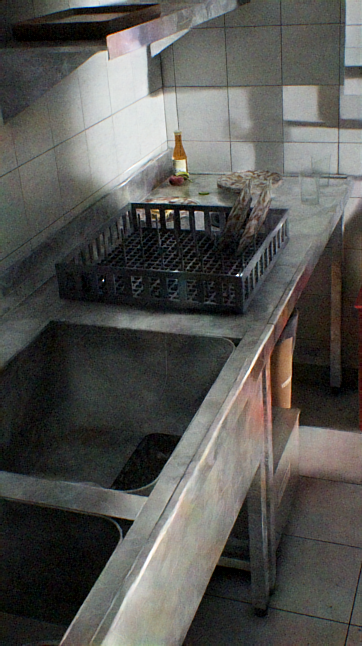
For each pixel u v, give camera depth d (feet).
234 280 6.230
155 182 9.534
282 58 9.087
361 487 8.814
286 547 8.064
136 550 4.024
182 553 4.673
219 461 5.251
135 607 3.799
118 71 8.510
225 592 7.585
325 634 7.055
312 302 10.326
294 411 8.394
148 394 6.477
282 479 7.899
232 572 7.810
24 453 6.215
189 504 4.457
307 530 8.263
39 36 6.127
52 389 6.566
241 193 7.022
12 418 6.019
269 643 7.013
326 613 7.267
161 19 6.485
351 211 9.613
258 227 7.346
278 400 8.927
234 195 9.095
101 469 6.292
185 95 9.663
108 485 6.103
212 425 4.926
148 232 8.159
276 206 8.640
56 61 6.091
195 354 6.162
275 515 7.727
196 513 4.867
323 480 8.971
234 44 9.197
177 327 6.220
